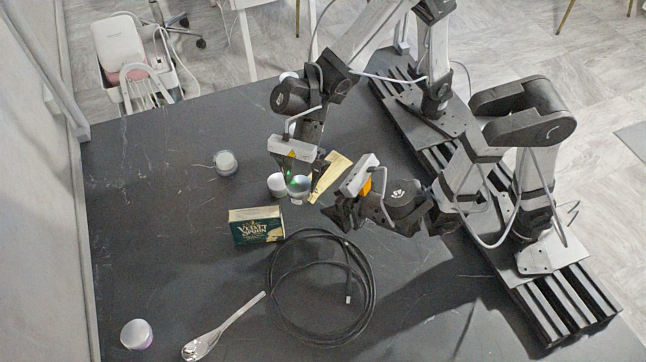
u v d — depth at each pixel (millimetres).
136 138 1226
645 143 2373
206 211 1084
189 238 1040
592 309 914
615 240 2042
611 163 2303
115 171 1159
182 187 1127
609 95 2596
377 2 838
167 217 1075
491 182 1117
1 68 1751
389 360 875
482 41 2905
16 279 1322
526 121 639
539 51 2838
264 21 3063
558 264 939
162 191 1120
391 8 832
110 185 1133
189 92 2656
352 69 874
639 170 2274
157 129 1245
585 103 2560
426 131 1164
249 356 883
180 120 1264
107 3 3214
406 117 1194
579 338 895
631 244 2029
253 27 3024
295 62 2805
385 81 1288
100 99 2630
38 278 1461
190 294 960
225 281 976
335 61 866
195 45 2918
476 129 689
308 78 883
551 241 971
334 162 1143
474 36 2936
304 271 988
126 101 2058
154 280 980
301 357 880
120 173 1155
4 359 1132
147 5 3193
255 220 964
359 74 886
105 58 1978
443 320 920
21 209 1509
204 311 938
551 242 969
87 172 1159
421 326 913
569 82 2665
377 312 932
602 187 2215
